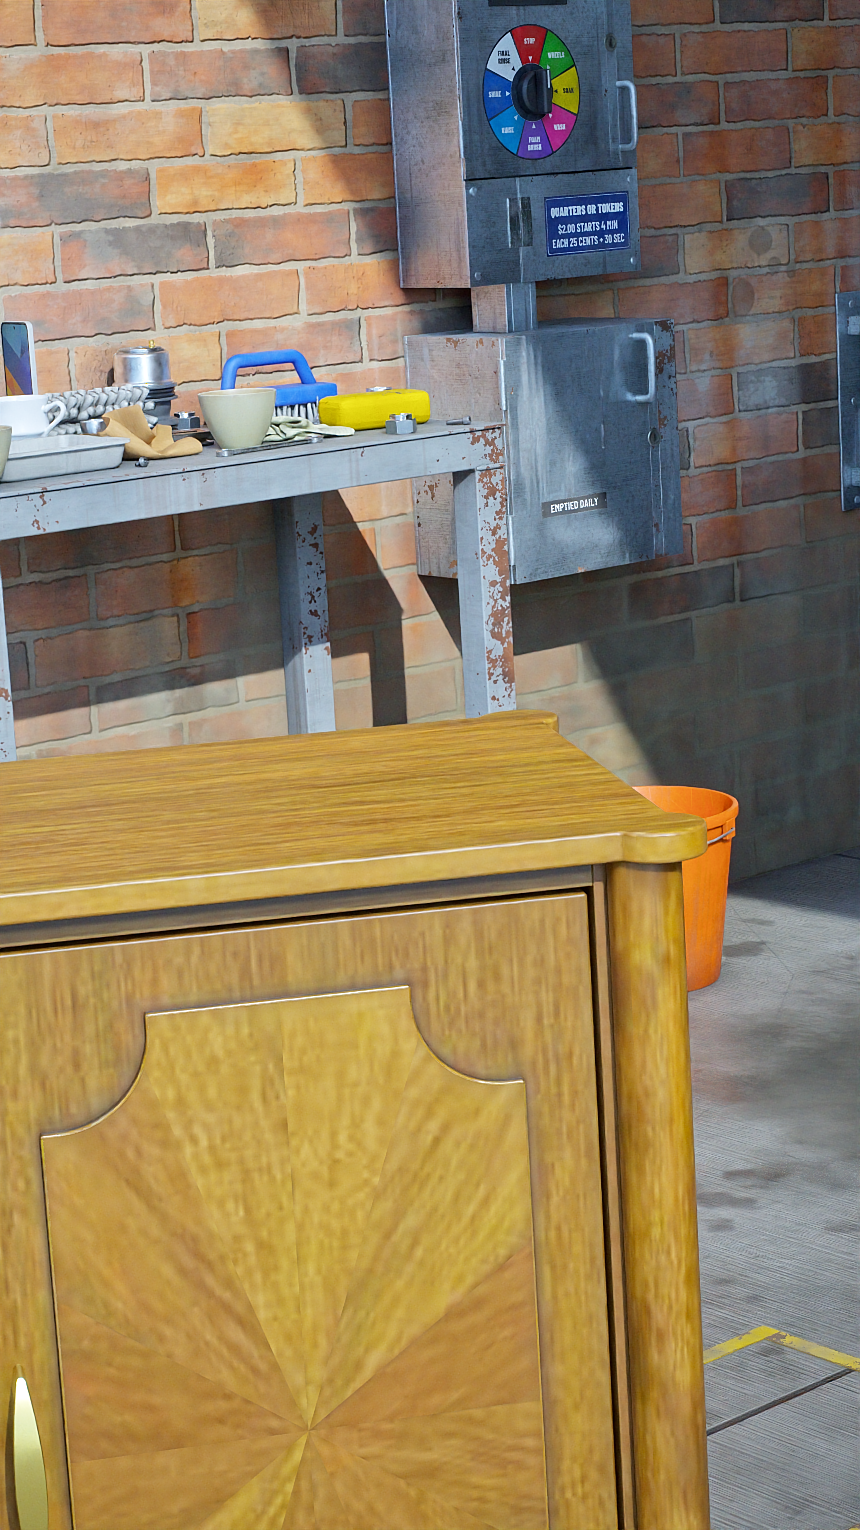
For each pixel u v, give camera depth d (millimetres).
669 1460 1918
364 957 1854
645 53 4774
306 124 4363
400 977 1861
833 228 5094
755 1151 3785
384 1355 1897
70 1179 1838
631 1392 1932
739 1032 4279
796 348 5069
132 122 4172
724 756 5066
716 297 4935
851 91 5084
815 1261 3412
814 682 5189
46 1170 1834
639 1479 1935
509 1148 1888
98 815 1967
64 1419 1866
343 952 1851
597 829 1845
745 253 4966
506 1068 1885
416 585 4593
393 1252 1886
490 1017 1877
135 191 4188
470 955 1867
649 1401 1914
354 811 1934
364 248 4457
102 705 4248
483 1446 1921
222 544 4350
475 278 4395
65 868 1826
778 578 5102
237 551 4369
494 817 1894
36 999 1820
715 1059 4163
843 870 5153
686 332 4900
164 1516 1888
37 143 4078
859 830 5306
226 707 4387
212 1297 1869
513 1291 1906
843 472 5171
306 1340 1885
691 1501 1926
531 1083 1890
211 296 4290
